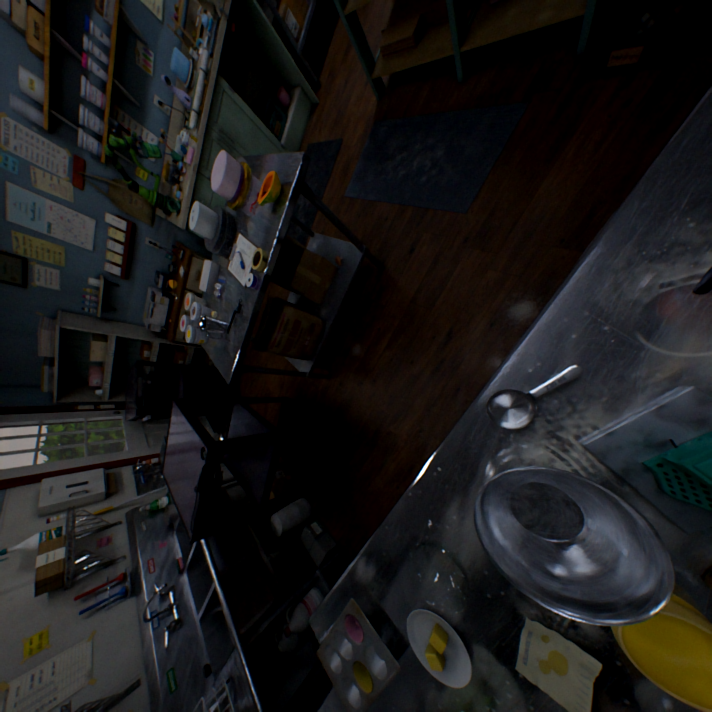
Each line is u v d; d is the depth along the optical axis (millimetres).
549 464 412
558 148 1087
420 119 1532
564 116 1077
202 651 1343
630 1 929
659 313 341
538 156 1133
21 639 1140
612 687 356
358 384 1782
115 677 1169
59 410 2251
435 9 1272
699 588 311
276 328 1396
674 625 319
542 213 1115
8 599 1221
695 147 326
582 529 381
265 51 1966
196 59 1856
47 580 1223
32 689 1047
